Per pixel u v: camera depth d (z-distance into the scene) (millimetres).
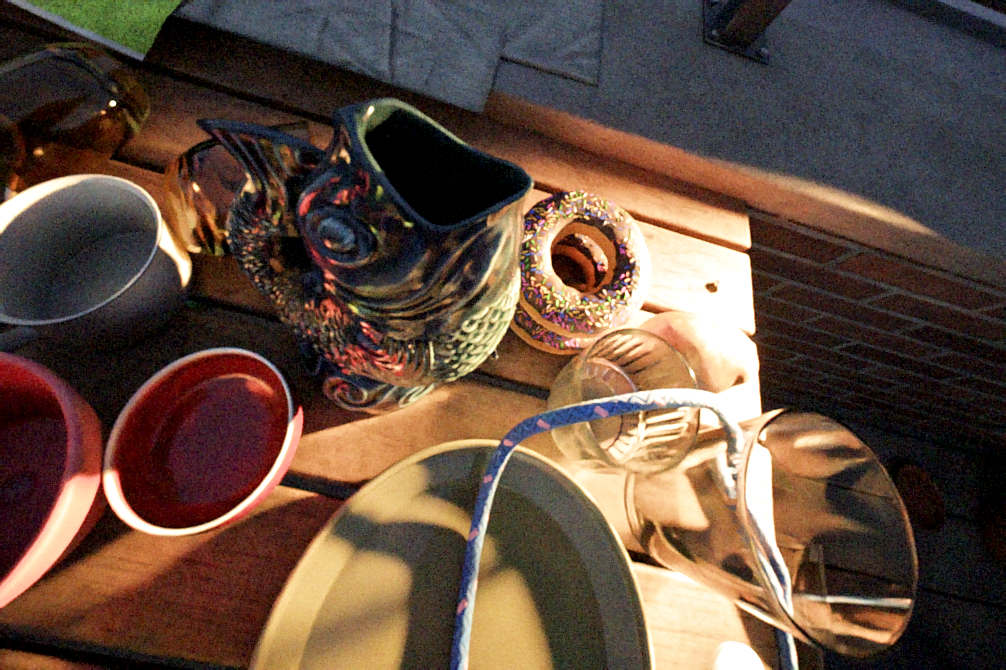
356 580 273
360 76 454
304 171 177
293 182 180
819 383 1025
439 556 288
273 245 213
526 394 352
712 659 291
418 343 202
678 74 517
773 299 739
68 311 303
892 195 509
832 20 2179
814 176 492
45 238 290
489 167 175
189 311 322
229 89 418
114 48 375
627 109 470
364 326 200
